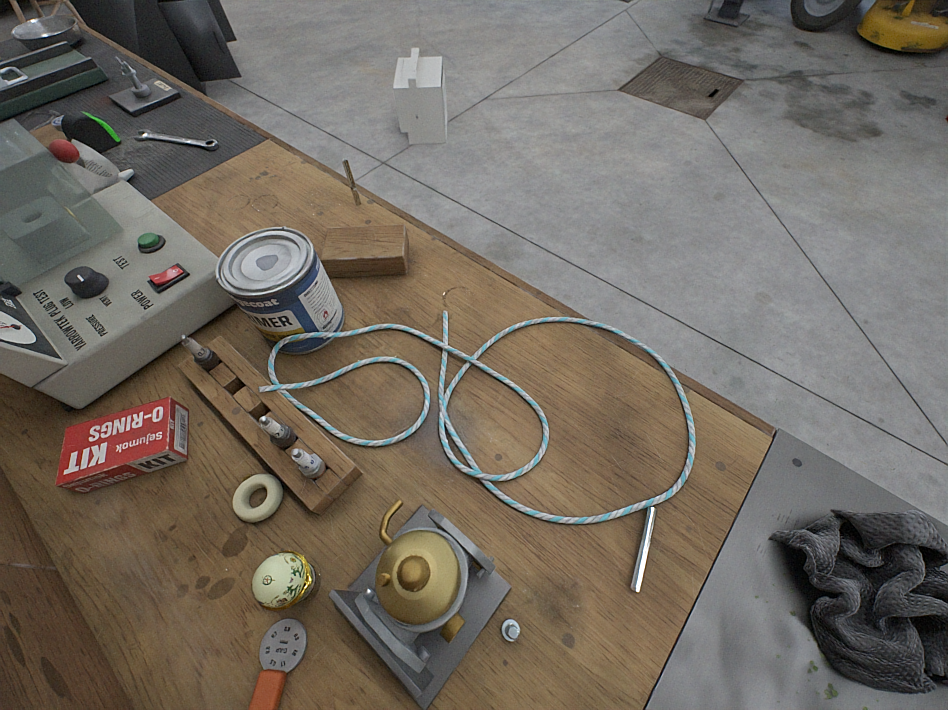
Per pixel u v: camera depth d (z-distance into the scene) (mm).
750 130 2392
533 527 415
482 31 3210
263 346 542
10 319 444
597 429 470
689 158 2256
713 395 490
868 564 370
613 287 1766
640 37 3094
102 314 486
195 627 375
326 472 420
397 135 2440
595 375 508
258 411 471
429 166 2266
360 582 387
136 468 437
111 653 366
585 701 341
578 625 370
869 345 1581
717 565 393
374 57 3004
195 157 781
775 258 1838
